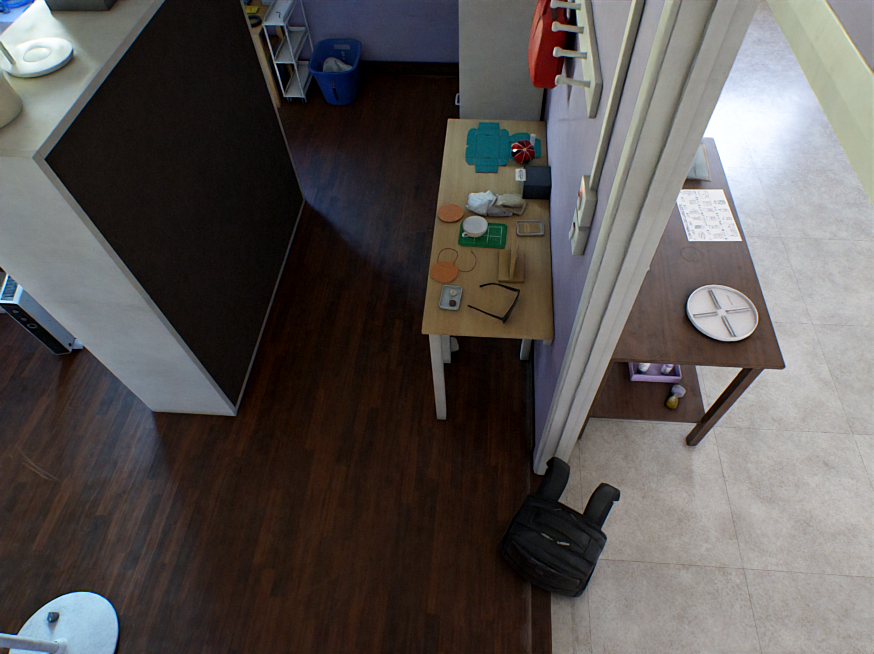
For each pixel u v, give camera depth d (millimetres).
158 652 2000
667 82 876
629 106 989
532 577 1999
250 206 2585
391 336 2774
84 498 2326
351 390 2602
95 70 1557
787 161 3491
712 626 2023
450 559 2168
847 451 2397
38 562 2183
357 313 2859
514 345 2733
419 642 2007
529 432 2468
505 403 2552
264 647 2005
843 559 2147
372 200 3343
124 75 1663
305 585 2121
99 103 1563
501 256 2048
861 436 2435
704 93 887
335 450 2433
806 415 2496
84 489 2349
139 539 2228
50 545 2219
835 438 2431
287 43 3762
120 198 1671
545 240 2113
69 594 2098
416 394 2585
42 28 1696
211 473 2381
